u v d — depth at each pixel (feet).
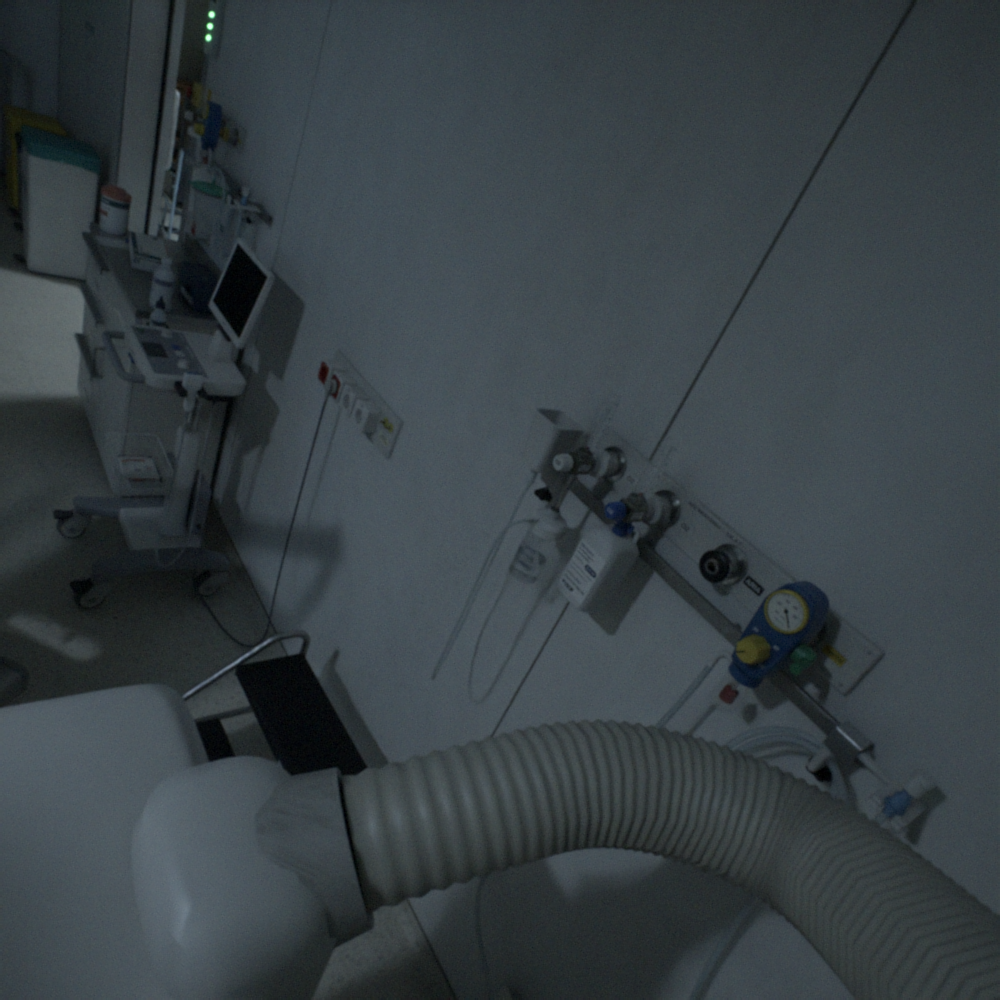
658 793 1.924
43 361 11.629
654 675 4.000
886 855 1.697
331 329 6.933
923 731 2.928
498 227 4.932
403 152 5.843
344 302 6.710
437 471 5.596
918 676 2.936
